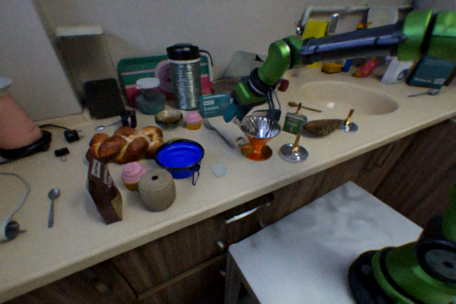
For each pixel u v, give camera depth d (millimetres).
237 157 587
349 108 1139
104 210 387
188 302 897
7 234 394
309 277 506
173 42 843
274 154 598
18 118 554
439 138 904
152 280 643
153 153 561
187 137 671
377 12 1195
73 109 715
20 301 439
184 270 703
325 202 692
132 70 822
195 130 706
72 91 686
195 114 683
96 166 371
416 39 256
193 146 569
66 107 703
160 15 771
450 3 1217
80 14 673
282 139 662
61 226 409
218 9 848
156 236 416
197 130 706
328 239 586
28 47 578
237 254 551
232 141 652
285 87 788
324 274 512
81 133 689
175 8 779
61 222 416
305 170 544
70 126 721
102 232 399
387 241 581
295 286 490
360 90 1083
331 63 1265
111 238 389
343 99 1150
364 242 579
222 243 715
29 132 580
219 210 465
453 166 878
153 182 405
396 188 1118
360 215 651
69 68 738
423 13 252
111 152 523
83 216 428
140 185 402
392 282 407
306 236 593
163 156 553
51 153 601
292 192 710
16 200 461
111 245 376
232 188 491
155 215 430
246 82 478
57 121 695
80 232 399
